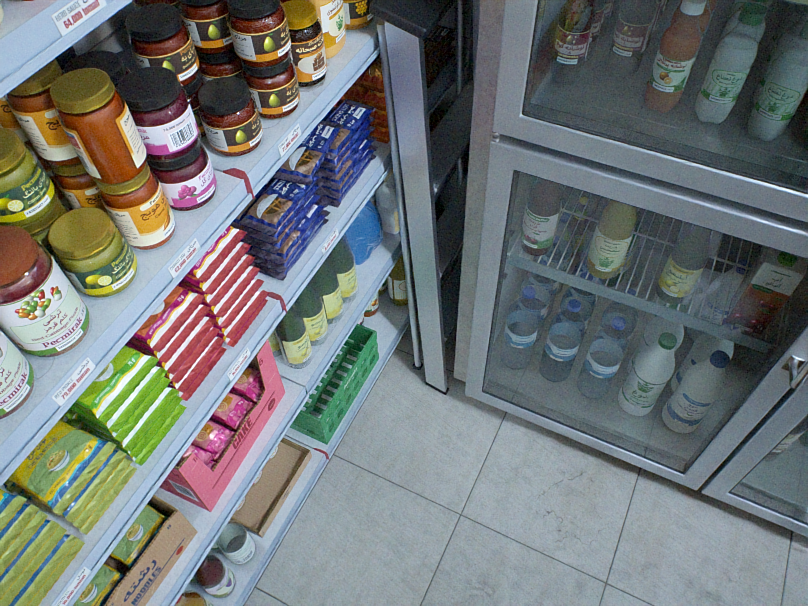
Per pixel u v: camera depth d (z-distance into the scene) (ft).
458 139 4.807
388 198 5.267
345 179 4.283
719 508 5.858
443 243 5.389
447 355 6.879
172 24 2.852
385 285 6.604
